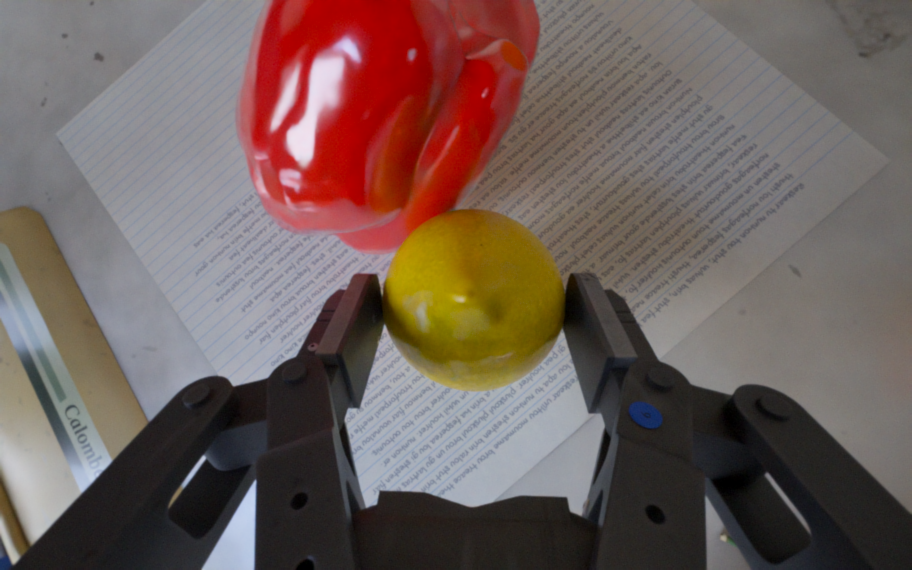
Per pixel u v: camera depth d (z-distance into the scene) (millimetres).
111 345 186
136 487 58
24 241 194
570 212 164
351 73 73
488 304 80
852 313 146
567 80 172
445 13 69
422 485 157
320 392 72
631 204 161
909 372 141
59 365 180
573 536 51
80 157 201
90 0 216
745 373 148
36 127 209
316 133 84
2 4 224
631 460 54
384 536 52
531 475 153
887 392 141
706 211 157
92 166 199
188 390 72
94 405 177
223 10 202
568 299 110
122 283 189
